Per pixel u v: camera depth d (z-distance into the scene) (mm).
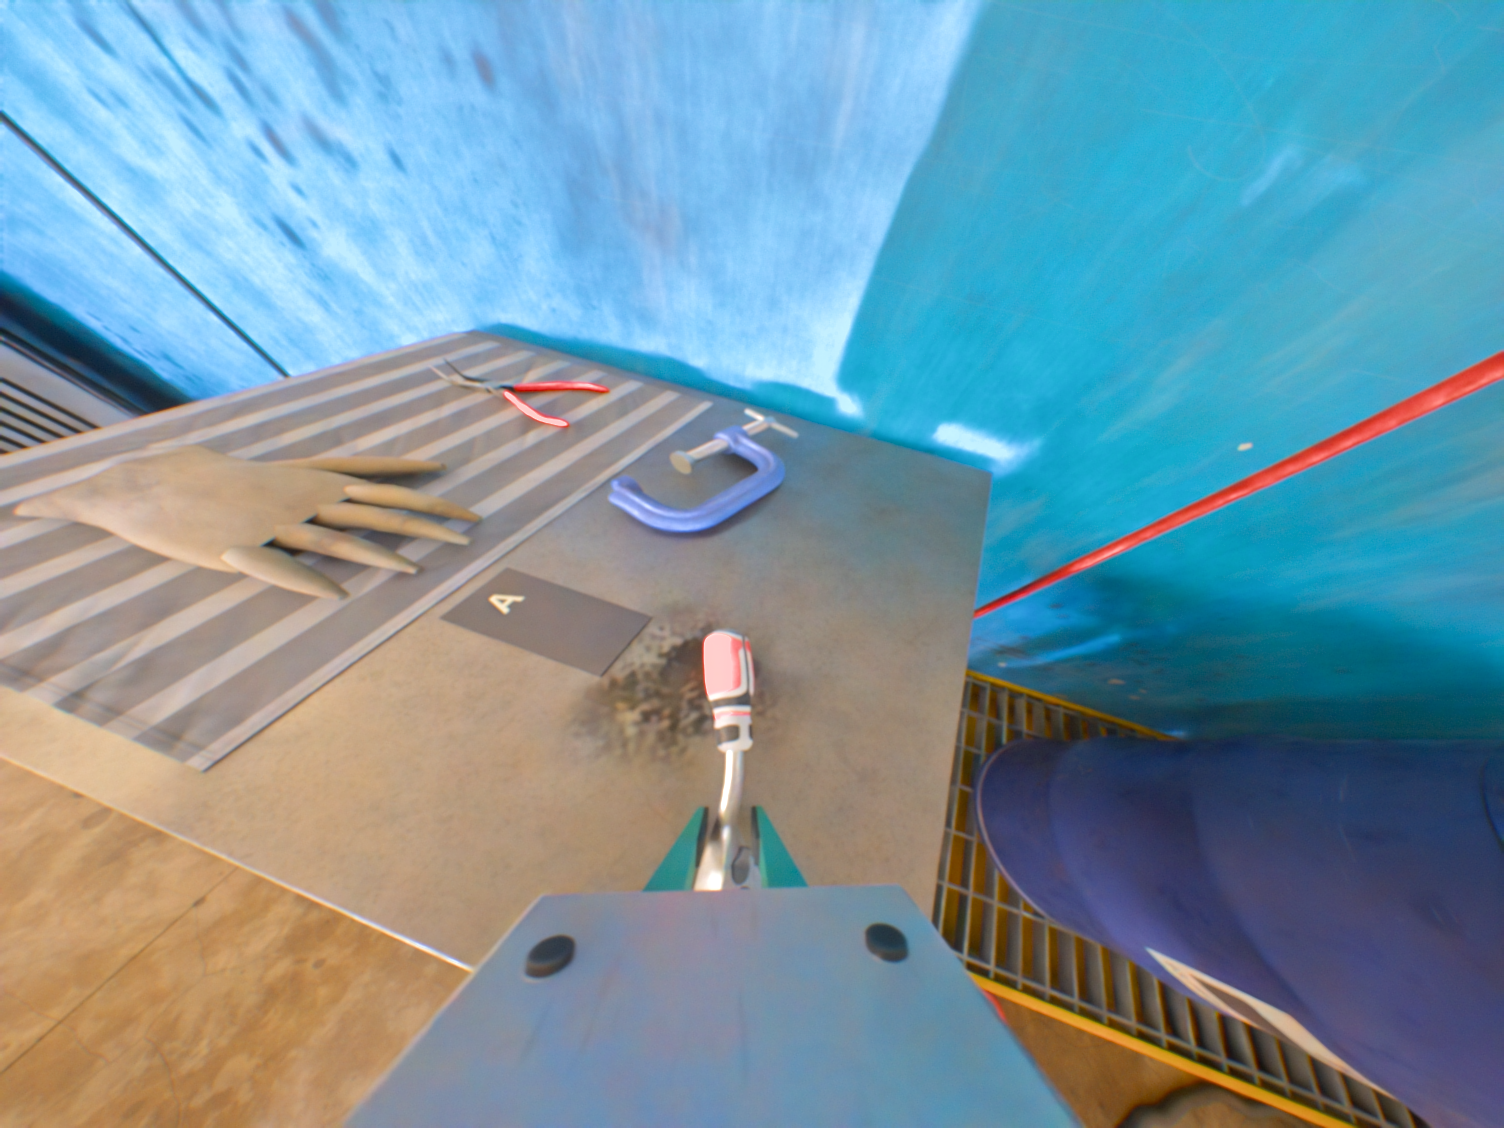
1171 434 316
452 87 270
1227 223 213
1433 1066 265
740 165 257
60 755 144
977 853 788
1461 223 190
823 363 359
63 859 625
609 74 239
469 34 244
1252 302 236
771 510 288
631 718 179
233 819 139
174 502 197
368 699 170
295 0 256
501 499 258
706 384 424
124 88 344
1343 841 313
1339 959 297
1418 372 239
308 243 430
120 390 1125
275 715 161
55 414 814
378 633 189
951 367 326
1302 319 236
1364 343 236
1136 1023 558
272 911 619
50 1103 489
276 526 199
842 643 221
